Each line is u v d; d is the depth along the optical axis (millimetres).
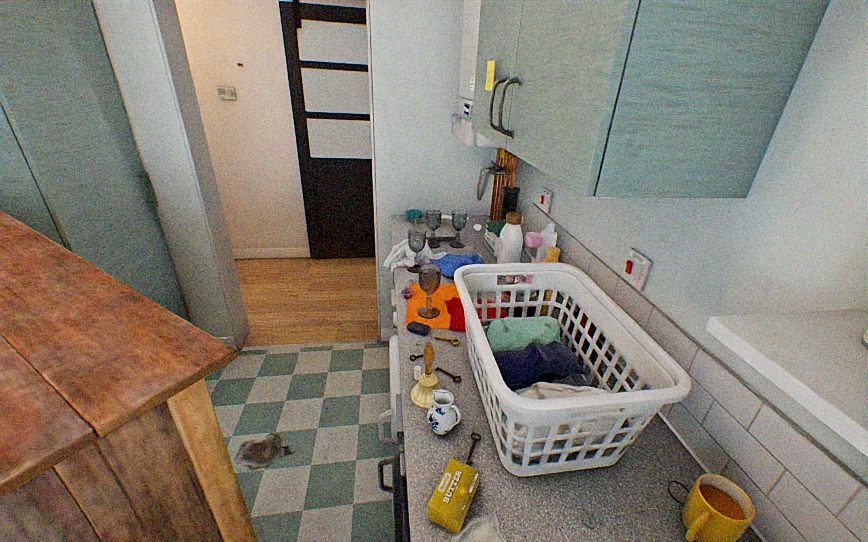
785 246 610
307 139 3041
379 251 2200
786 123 604
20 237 751
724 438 721
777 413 620
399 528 863
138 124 1719
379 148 1937
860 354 420
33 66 1230
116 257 1587
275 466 1667
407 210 2012
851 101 520
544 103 763
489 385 752
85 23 1450
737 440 694
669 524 664
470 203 2155
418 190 2071
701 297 776
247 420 1876
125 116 1663
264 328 2549
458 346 1077
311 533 1433
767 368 405
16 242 731
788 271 607
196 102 1870
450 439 797
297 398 2020
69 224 1355
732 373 700
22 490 366
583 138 617
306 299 2901
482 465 747
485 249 1711
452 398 783
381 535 1440
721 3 518
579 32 621
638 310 959
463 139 1574
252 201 3253
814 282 570
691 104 577
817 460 564
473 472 690
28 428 369
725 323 462
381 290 2322
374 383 2149
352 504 1538
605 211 1107
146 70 1633
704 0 513
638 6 507
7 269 638
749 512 607
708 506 605
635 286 962
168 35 1638
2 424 371
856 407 346
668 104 571
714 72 560
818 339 442
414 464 741
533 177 1637
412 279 1419
